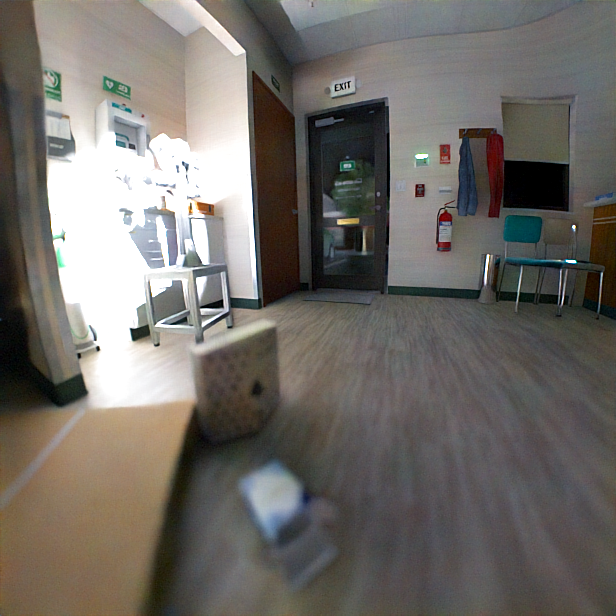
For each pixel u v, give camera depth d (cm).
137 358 132.6
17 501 36.1
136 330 162.1
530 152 195.3
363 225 292.5
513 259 194.5
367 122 264.2
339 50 241.4
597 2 145.0
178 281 186.9
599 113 154.5
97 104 144.0
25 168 67.3
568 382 83.1
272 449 69.6
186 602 32.3
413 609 29.9
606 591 28.4
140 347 148.7
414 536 42.7
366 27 203.6
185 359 131.2
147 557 31.8
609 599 27.9
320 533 43.8
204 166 227.0
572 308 190.2
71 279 126.4
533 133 189.1
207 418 70.5
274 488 49.5
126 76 159.5
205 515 49.6
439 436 69.5
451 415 78.1
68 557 29.0
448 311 203.9
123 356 135.1
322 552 41.4
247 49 185.6
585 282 189.6
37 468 44.5
